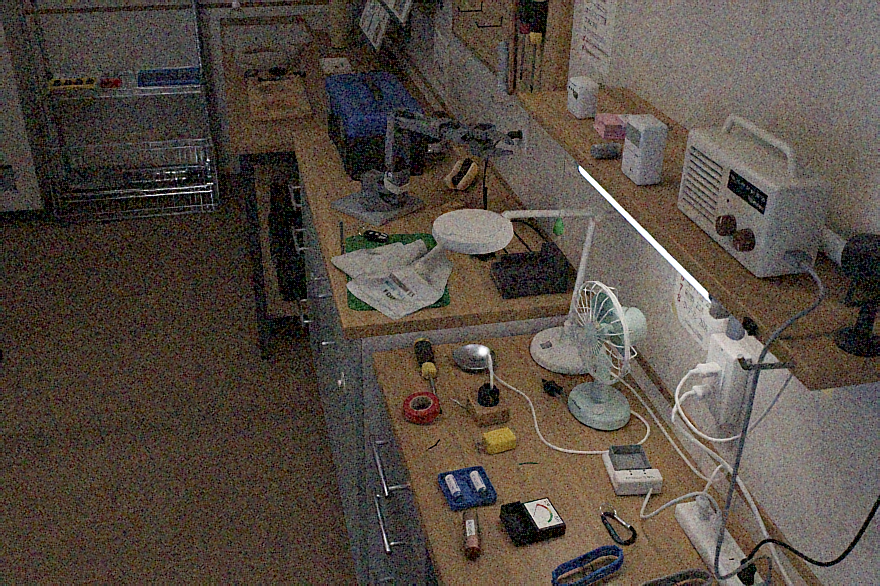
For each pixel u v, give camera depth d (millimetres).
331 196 2245
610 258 1705
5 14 3686
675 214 1086
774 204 895
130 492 2515
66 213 4133
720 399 1293
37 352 3131
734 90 1228
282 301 3150
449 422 1526
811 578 1159
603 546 1249
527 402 1580
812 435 1132
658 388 1547
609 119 1332
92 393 2924
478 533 1272
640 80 1505
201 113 4426
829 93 1034
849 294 794
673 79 1393
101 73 4126
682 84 1367
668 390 1513
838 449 1084
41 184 4031
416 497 1365
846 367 798
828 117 1040
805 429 1146
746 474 1298
